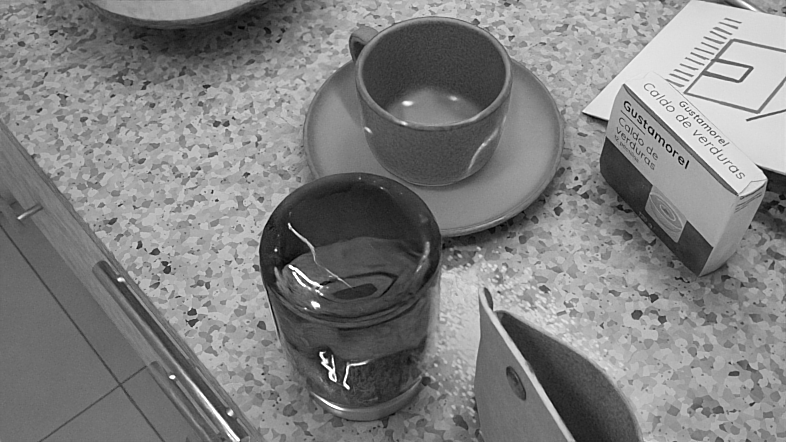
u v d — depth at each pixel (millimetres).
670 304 459
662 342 446
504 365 299
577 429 379
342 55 572
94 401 1413
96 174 520
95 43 584
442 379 438
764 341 445
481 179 504
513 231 488
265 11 598
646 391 431
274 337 454
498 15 589
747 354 441
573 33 578
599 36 575
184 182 514
